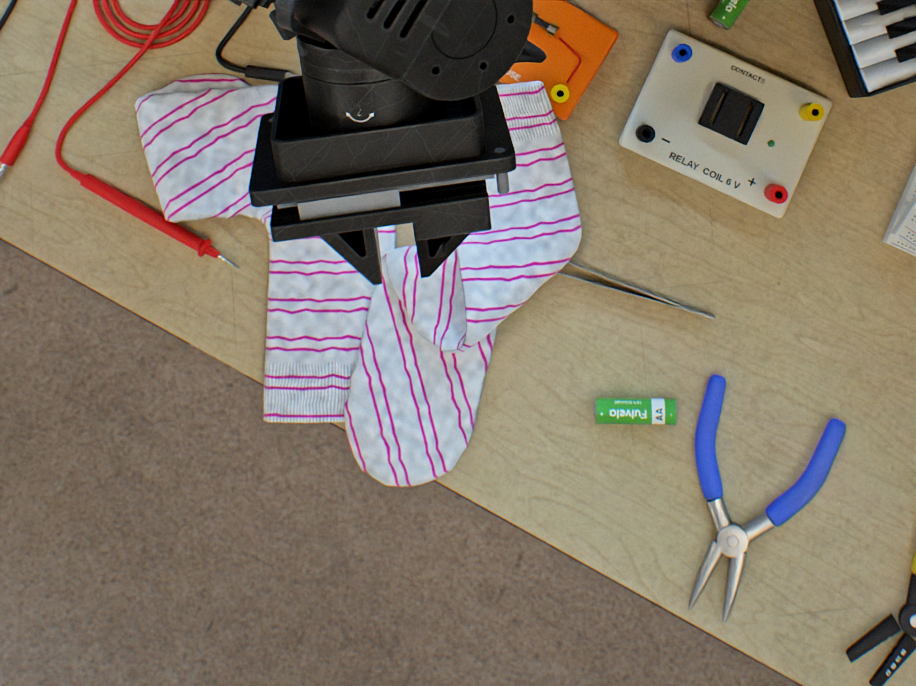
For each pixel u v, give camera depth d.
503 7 0.378
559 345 0.677
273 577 1.534
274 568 1.536
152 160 0.674
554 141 0.678
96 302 1.580
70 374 1.571
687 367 0.674
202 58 0.702
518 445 0.672
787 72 0.690
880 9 0.649
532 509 0.668
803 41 0.692
